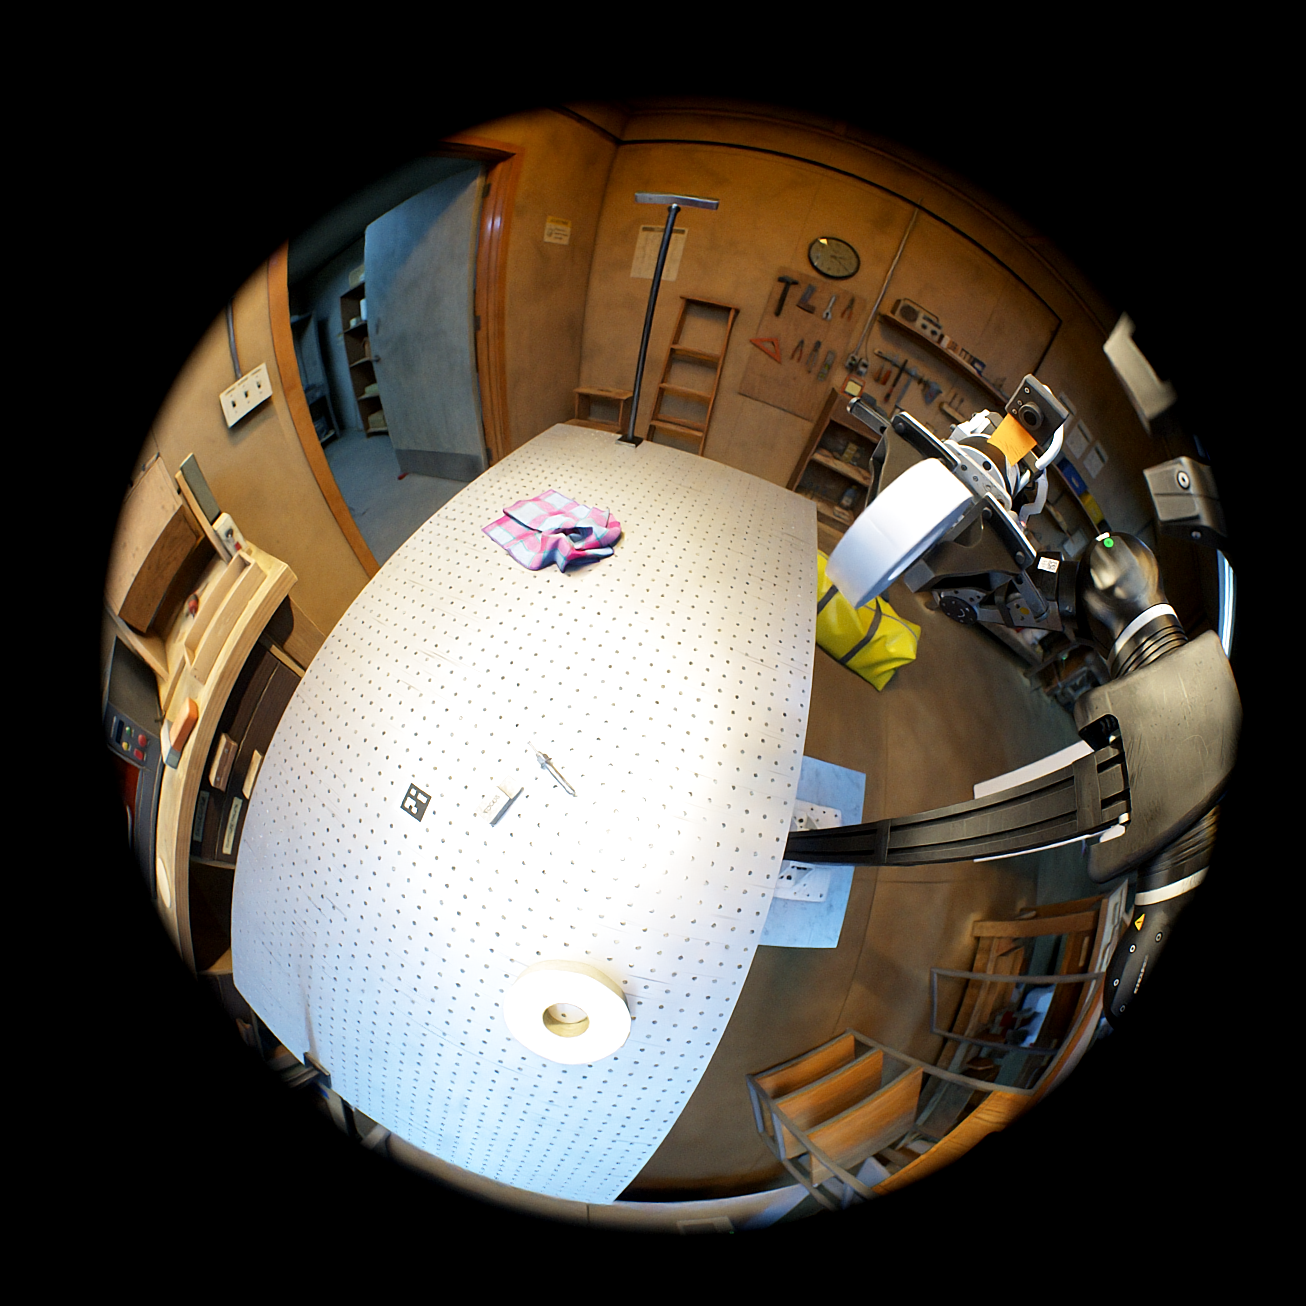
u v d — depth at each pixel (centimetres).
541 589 49.1
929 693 155.7
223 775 16.2
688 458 78.3
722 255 87.8
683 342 147.0
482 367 105.5
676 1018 23.9
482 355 99.3
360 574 92.5
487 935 25.3
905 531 8.2
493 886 28.6
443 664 40.0
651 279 109.3
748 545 63.5
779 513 72.6
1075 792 11.2
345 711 32.8
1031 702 184.8
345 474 164.9
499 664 41.9
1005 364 69.8
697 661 47.9
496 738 37.2
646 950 28.3
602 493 63.8
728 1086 50.3
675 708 44.3
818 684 142.3
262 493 34.3
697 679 46.5
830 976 79.4
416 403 119.4
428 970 20.4
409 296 56.0
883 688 149.5
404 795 30.6
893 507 8.2
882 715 141.3
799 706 47.5
